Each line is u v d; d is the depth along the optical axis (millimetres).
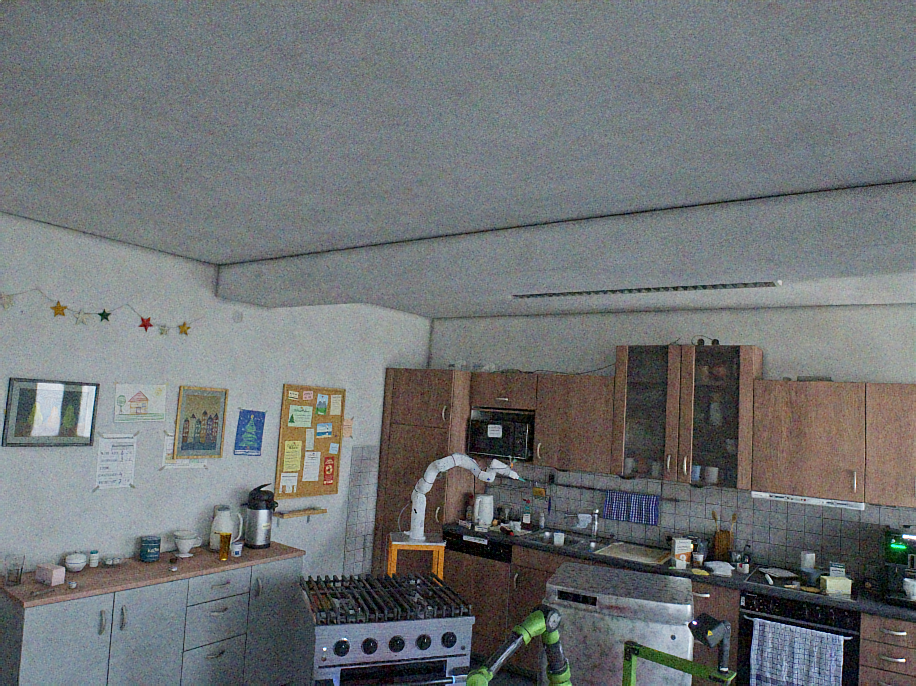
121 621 2891
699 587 3554
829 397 3499
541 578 4131
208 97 1620
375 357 5063
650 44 1261
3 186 2477
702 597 3537
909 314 3594
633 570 3787
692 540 3914
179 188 2395
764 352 4041
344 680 2691
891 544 3169
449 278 2827
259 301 3941
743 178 1930
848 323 3777
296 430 4368
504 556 4309
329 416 4628
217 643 3319
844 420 3441
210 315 3826
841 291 3422
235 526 3958
